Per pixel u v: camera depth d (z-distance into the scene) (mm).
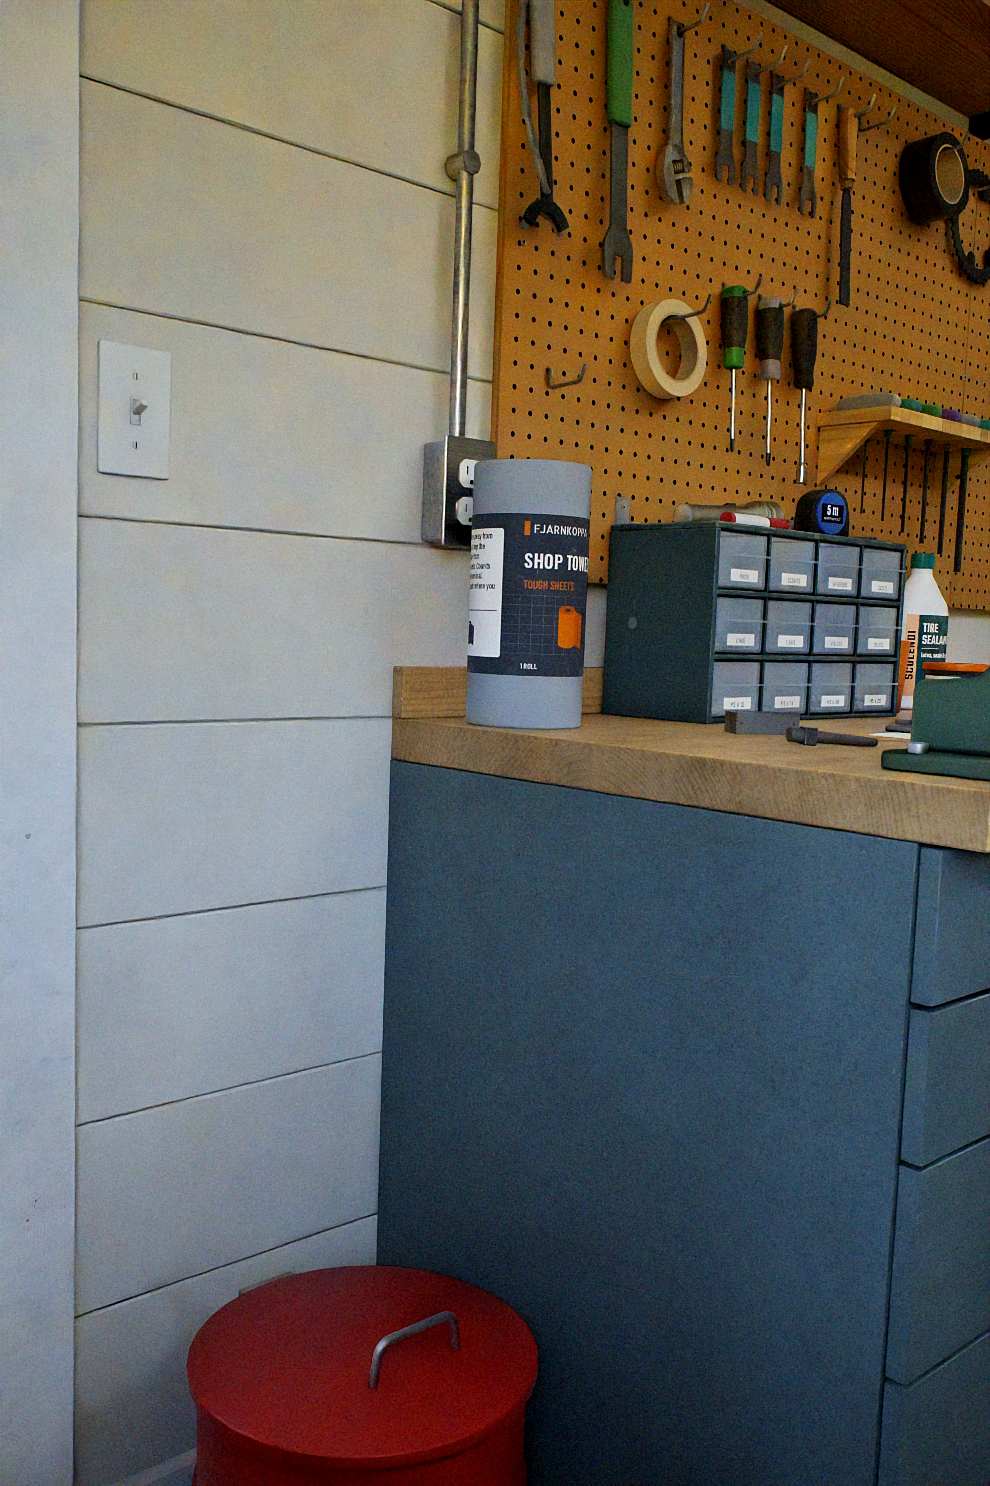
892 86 1942
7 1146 1157
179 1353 1320
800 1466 1073
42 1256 1189
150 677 1227
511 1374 1138
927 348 2031
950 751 1063
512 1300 1318
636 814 1172
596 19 1495
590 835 1214
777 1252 1081
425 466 1414
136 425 1188
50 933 1164
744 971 1094
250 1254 1366
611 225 1502
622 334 1573
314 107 1286
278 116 1260
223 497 1260
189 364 1223
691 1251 1147
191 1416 1337
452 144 1404
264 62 1245
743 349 1676
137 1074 1257
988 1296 1085
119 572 1196
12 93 1073
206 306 1229
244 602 1287
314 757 1360
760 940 1081
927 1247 1005
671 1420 1172
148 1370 1297
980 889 1007
